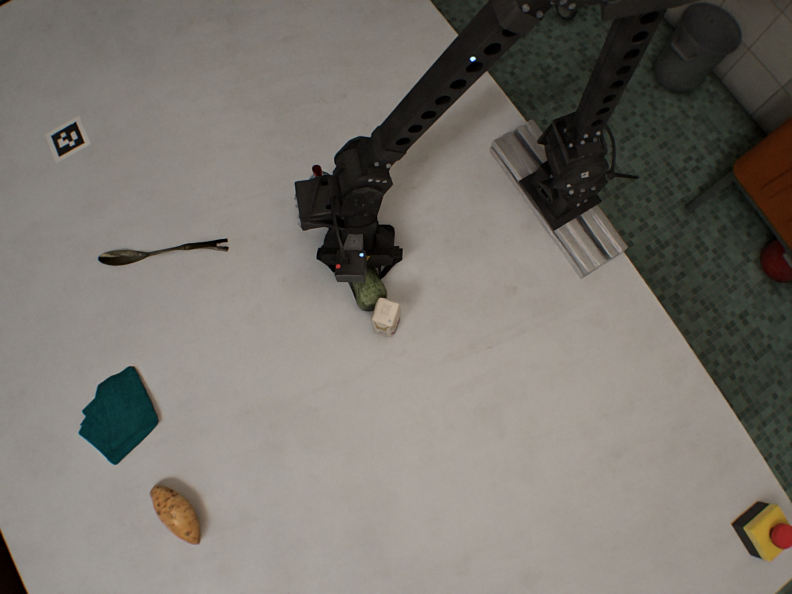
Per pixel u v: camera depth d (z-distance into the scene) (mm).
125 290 866
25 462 790
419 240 896
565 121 690
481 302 870
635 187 1816
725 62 1876
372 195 654
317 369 838
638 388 836
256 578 755
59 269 874
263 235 895
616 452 810
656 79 1939
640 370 844
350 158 647
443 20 1018
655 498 792
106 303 860
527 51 1957
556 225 857
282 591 751
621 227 1775
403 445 810
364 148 625
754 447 812
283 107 960
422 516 783
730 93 1933
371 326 857
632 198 1804
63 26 1010
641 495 793
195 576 753
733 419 824
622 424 821
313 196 691
